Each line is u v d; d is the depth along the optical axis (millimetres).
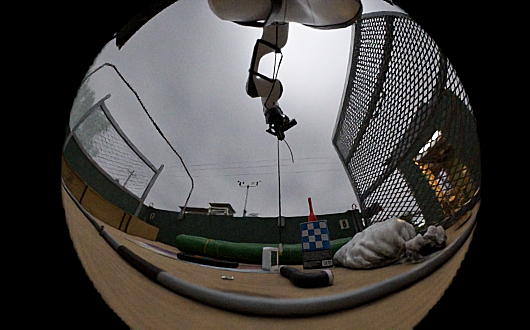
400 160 394
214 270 237
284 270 235
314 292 113
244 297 73
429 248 92
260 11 88
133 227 390
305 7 63
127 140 672
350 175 862
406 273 53
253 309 63
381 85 400
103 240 80
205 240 571
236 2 67
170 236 732
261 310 62
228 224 787
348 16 72
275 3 68
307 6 58
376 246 179
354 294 61
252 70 410
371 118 550
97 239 62
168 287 70
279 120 508
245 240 710
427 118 214
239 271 269
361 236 258
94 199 204
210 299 67
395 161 420
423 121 236
